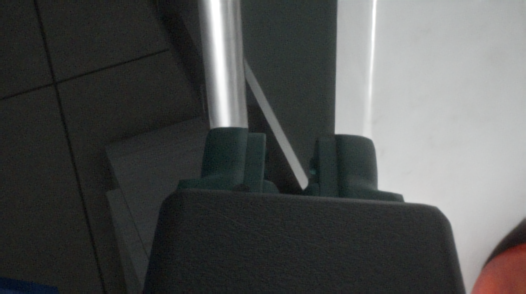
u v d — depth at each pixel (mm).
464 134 477
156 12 1299
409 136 464
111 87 1718
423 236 128
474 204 517
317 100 705
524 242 548
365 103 443
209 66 485
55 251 1945
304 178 675
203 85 1177
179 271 119
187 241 125
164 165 1773
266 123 1196
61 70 1660
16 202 1825
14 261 1926
